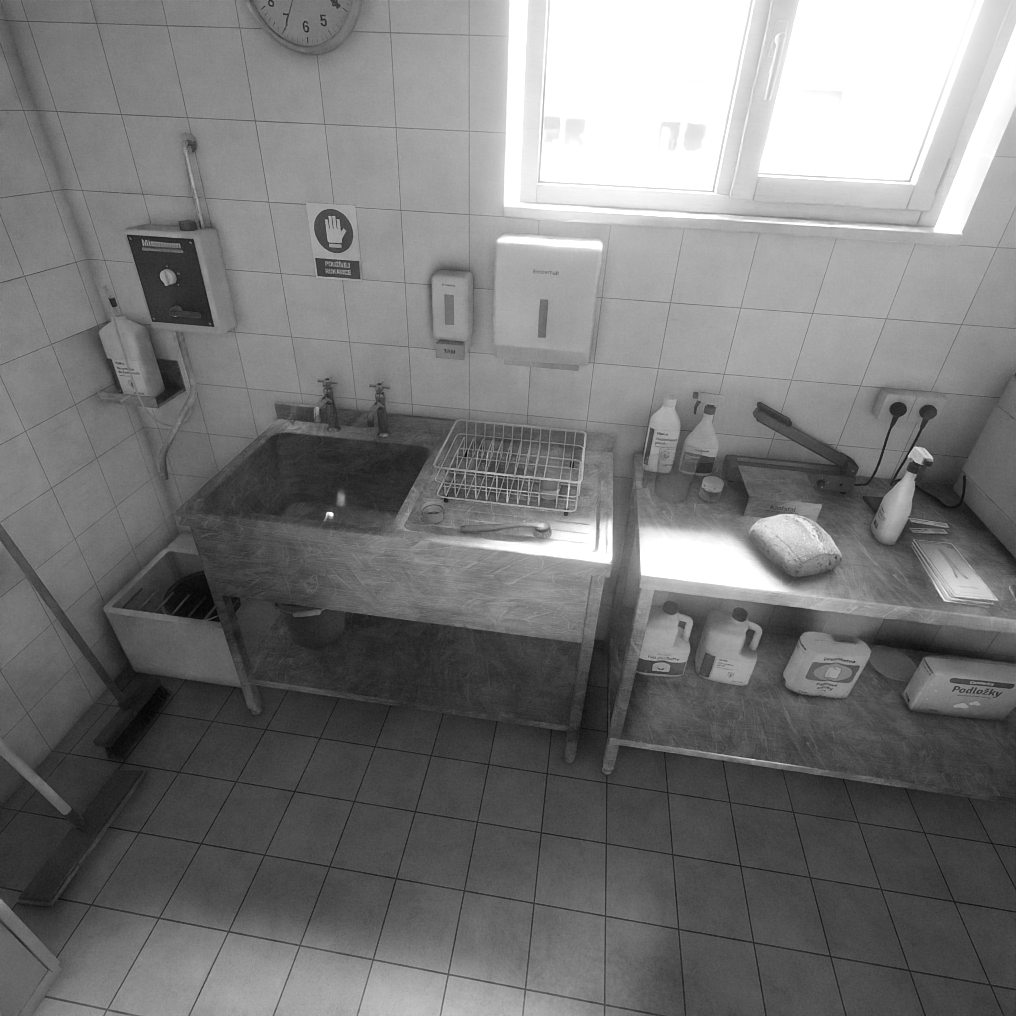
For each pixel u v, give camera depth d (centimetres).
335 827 182.9
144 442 227.5
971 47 138.6
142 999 146.4
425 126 158.7
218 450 227.1
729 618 201.1
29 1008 140.9
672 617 200.3
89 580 208.4
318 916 162.8
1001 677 191.0
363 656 214.1
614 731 187.9
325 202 172.8
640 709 199.3
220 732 208.9
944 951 161.3
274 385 208.2
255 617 222.5
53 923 159.1
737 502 178.2
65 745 202.6
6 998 134.2
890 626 226.3
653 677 210.9
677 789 197.4
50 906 162.4
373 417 191.2
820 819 190.7
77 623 205.3
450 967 154.2
